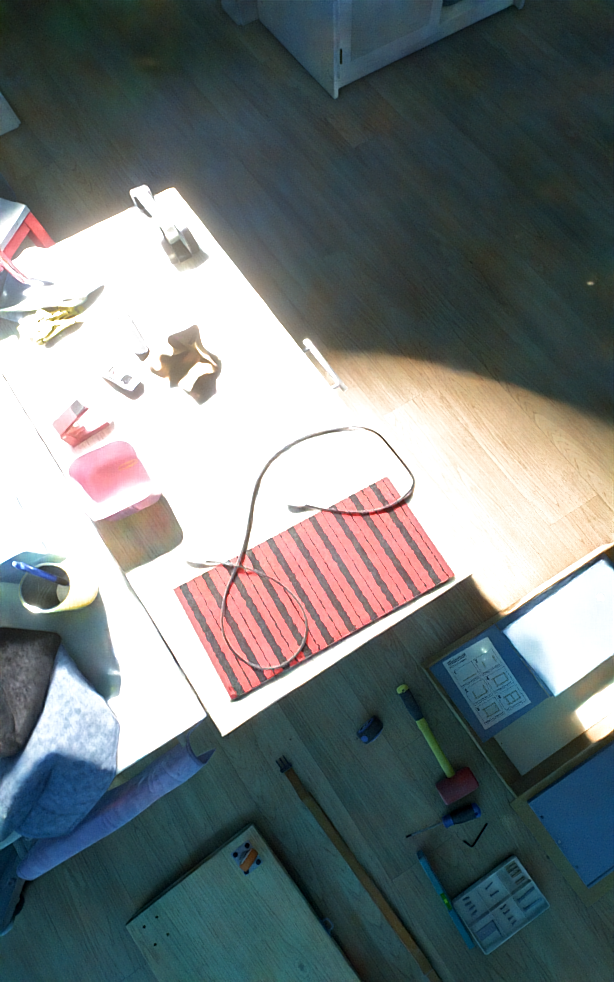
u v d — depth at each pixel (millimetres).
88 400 869
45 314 864
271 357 887
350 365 1716
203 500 822
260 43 2097
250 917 1281
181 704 762
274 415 859
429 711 1436
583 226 1851
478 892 1321
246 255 1832
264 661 754
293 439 847
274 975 1249
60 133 1985
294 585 782
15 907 1254
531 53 2069
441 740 1417
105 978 1284
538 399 1677
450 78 2038
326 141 1962
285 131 1977
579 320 1752
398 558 791
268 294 1790
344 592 778
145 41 2106
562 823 1345
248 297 918
